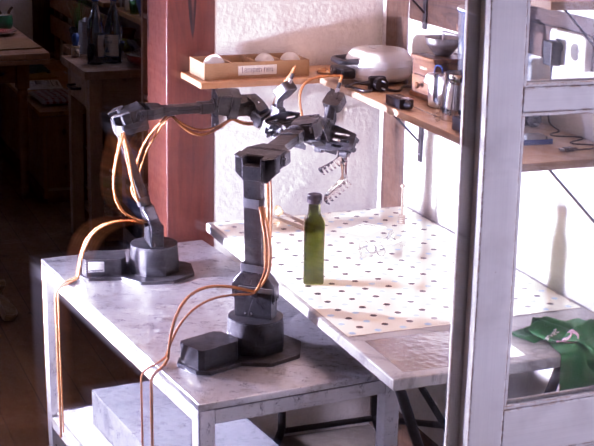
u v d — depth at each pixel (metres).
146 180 5.388
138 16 6.351
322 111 4.035
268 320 3.069
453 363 2.628
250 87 3.935
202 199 3.965
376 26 4.030
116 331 3.236
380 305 3.120
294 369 3.010
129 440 3.507
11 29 7.427
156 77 3.931
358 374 2.988
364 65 3.663
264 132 3.516
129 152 3.535
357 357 2.853
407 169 3.957
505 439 2.668
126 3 6.530
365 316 3.046
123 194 5.843
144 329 3.236
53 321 3.780
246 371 2.994
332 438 4.250
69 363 4.810
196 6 3.816
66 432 3.747
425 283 3.280
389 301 3.148
